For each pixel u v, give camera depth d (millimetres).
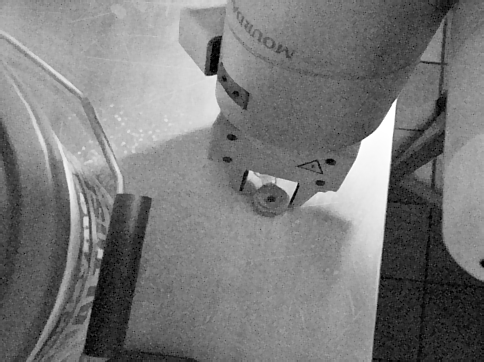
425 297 1324
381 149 495
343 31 253
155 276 472
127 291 281
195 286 470
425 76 1447
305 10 248
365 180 489
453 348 1298
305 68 278
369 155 494
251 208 484
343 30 253
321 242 477
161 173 491
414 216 1366
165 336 461
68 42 519
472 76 197
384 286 1329
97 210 355
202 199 486
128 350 442
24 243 218
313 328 462
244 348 459
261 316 464
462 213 172
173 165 493
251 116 326
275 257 475
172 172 492
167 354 458
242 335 461
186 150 496
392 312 1316
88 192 343
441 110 1427
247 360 456
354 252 475
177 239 478
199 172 491
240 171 442
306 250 476
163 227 481
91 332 275
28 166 225
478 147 175
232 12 286
